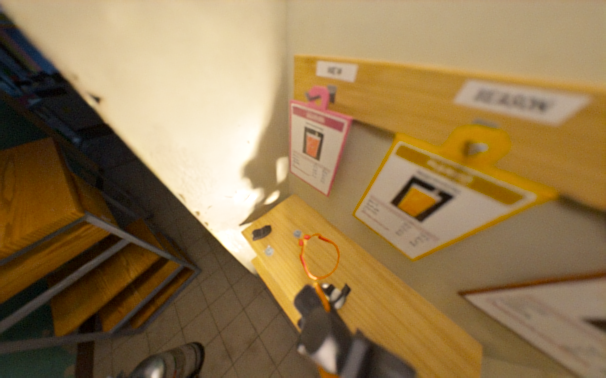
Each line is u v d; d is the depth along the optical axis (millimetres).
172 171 299
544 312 166
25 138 1237
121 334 786
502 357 300
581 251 158
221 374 794
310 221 574
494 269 235
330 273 439
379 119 246
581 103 114
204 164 341
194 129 286
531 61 128
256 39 272
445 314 364
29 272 440
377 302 389
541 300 163
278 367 818
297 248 499
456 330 344
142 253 832
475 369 298
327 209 543
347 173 384
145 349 854
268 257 477
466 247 252
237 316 984
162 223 1494
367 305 385
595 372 158
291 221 574
